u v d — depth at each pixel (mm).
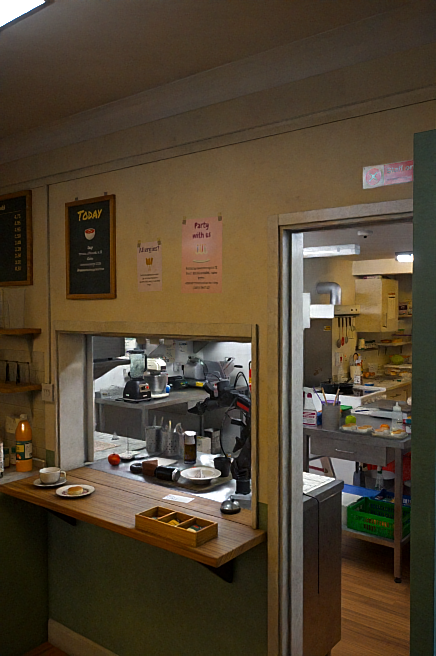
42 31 1831
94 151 2674
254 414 2135
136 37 1873
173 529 2050
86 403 3100
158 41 1902
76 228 2756
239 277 2182
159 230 2432
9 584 2815
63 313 2851
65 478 2733
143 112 2449
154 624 2517
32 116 2642
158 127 2419
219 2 1660
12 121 2712
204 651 2343
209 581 2316
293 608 2142
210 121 2247
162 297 2432
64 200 2821
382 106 1806
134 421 5684
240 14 1729
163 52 1984
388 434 3726
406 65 1769
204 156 2271
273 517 2101
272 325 2080
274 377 2081
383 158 1822
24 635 2885
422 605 925
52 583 2970
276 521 2093
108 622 2706
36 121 2713
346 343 6426
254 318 2145
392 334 7457
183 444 3139
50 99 2428
